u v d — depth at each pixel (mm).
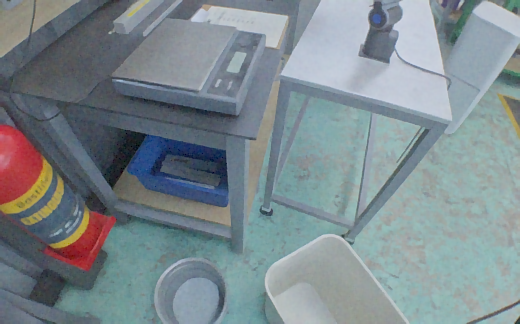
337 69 762
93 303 1111
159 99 620
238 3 1006
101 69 722
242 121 604
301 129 1819
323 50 825
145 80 593
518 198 1483
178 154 1407
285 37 847
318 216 1211
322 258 971
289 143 1469
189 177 1314
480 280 1184
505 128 1881
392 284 1194
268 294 733
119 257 1252
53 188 507
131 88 614
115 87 625
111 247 1281
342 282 926
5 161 399
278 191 1509
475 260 1252
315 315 1096
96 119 817
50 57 764
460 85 1572
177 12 950
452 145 1757
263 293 1172
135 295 1146
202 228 1176
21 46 817
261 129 1540
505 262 1232
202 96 582
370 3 1082
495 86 2228
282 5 1003
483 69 1425
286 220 1400
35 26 769
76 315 972
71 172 1162
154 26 873
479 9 1374
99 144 1311
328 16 981
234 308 1129
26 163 436
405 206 1459
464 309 1102
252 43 720
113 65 734
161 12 949
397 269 1239
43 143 998
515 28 1263
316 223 1392
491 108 2026
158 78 597
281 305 1121
